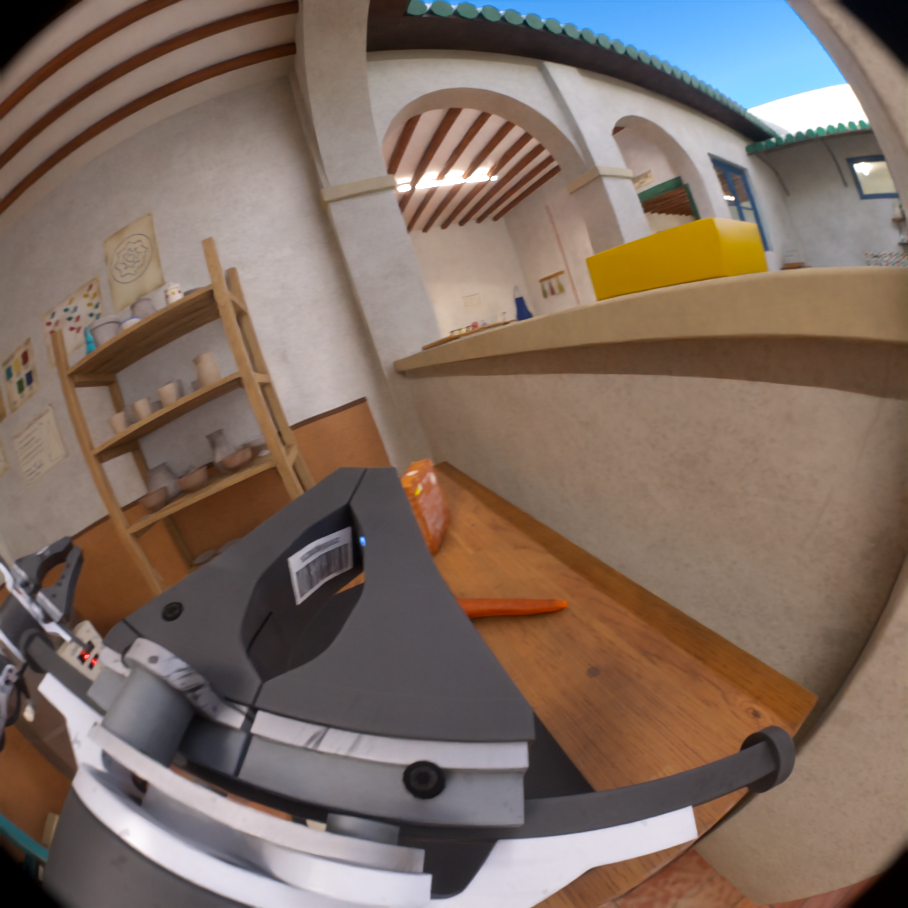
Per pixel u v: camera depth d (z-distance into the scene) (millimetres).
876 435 139
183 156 979
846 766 95
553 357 518
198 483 1100
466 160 2791
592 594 399
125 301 1070
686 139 1915
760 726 164
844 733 112
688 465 352
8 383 824
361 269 1364
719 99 1617
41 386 943
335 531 91
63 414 1031
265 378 1275
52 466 1032
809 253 2764
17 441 904
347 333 1477
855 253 2070
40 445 983
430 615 60
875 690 94
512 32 1094
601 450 499
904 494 119
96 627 1217
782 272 158
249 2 404
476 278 5051
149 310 949
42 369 929
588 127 1542
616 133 2384
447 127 2008
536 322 469
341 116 1076
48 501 1042
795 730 140
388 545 77
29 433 940
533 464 727
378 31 941
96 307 1009
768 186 2484
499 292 5216
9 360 804
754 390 243
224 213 1155
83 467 1119
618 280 377
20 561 178
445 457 1417
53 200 691
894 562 129
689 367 304
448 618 59
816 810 106
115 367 1037
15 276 701
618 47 1206
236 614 58
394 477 104
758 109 2042
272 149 1142
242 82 914
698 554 375
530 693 300
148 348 1094
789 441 223
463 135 2285
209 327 1259
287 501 1527
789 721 150
